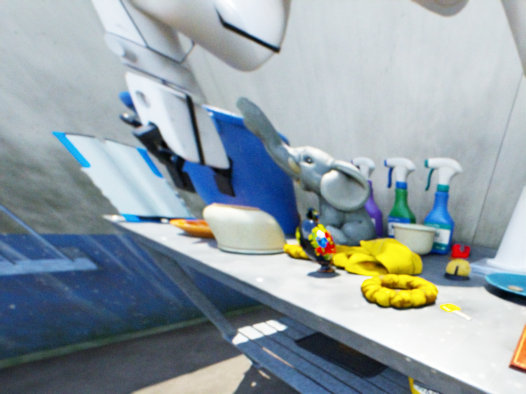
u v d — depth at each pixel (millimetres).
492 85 438
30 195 715
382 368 774
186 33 259
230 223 321
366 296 230
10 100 623
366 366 776
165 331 1159
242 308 1429
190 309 1215
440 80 474
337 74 571
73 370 865
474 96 462
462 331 201
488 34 401
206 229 410
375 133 614
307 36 553
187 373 922
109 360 934
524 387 141
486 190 560
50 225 769
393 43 476
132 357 965
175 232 441
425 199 659
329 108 638
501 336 202
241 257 334
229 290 1313
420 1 279
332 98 615
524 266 438
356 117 614
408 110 539
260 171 468
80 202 789
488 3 380
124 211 483
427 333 190
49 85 650
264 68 664
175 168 348
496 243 630
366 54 513
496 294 322
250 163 449
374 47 497
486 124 480
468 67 440
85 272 879
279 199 530
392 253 325
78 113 704
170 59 284
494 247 641
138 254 961
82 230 823
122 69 720
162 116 305
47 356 907
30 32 598
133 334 1082
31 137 670
